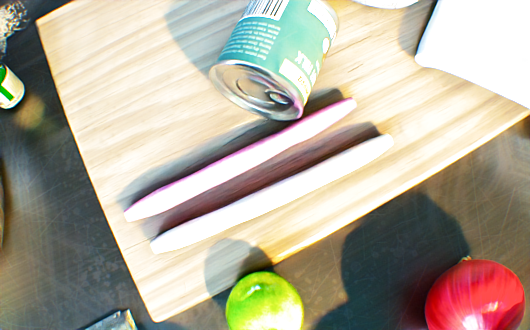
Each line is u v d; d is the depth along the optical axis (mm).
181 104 378
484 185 371
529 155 379
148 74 388
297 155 362
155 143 368
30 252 360
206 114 375
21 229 367
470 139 364
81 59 395
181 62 391
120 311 345
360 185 353
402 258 354
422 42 373
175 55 393
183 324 342
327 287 349
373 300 344
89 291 350
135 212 335
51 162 385
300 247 341
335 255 356
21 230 366
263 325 286
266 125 371
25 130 396
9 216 370
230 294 313
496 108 372
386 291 346
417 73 384
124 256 340
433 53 363
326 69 386
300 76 316
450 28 368
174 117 374
